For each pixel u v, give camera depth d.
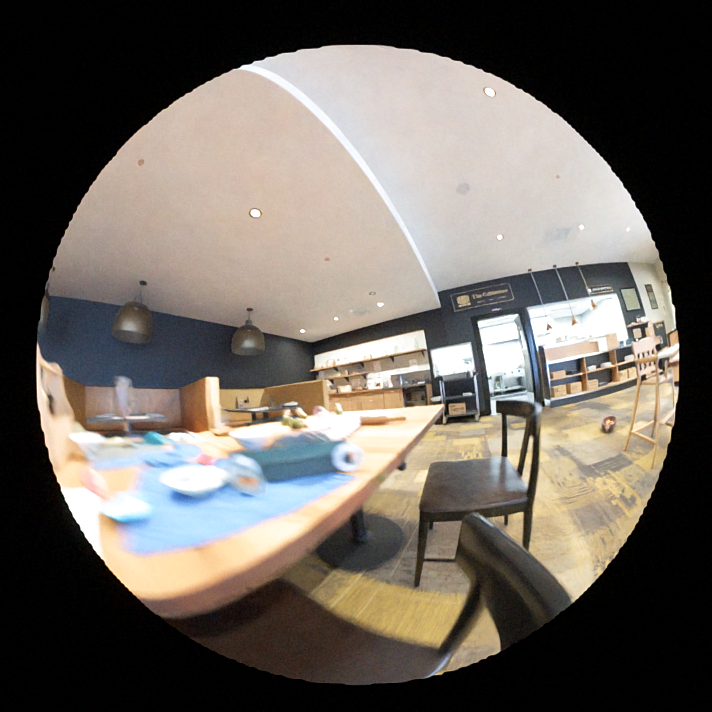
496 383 6.748
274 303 3.349
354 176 1.190
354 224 1.787
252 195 1.185
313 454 0.315
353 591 0.489
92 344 1.323
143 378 2.191
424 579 0.507
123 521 0.070
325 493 0.233
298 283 2.839
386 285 3.214
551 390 2.802
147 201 0.706
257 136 0.662
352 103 0.660
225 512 0.164
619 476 0.394
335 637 0.114
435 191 1.652
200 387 1.889
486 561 0.087
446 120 0.744
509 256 2.766
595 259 2.009
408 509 1.129
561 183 0.911
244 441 0.417
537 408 0.455
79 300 0.969
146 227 0.951
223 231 1.483
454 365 7.988
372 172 1.433
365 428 0.705
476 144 0.925
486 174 1.266
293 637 0.102
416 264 2.615
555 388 2.675
